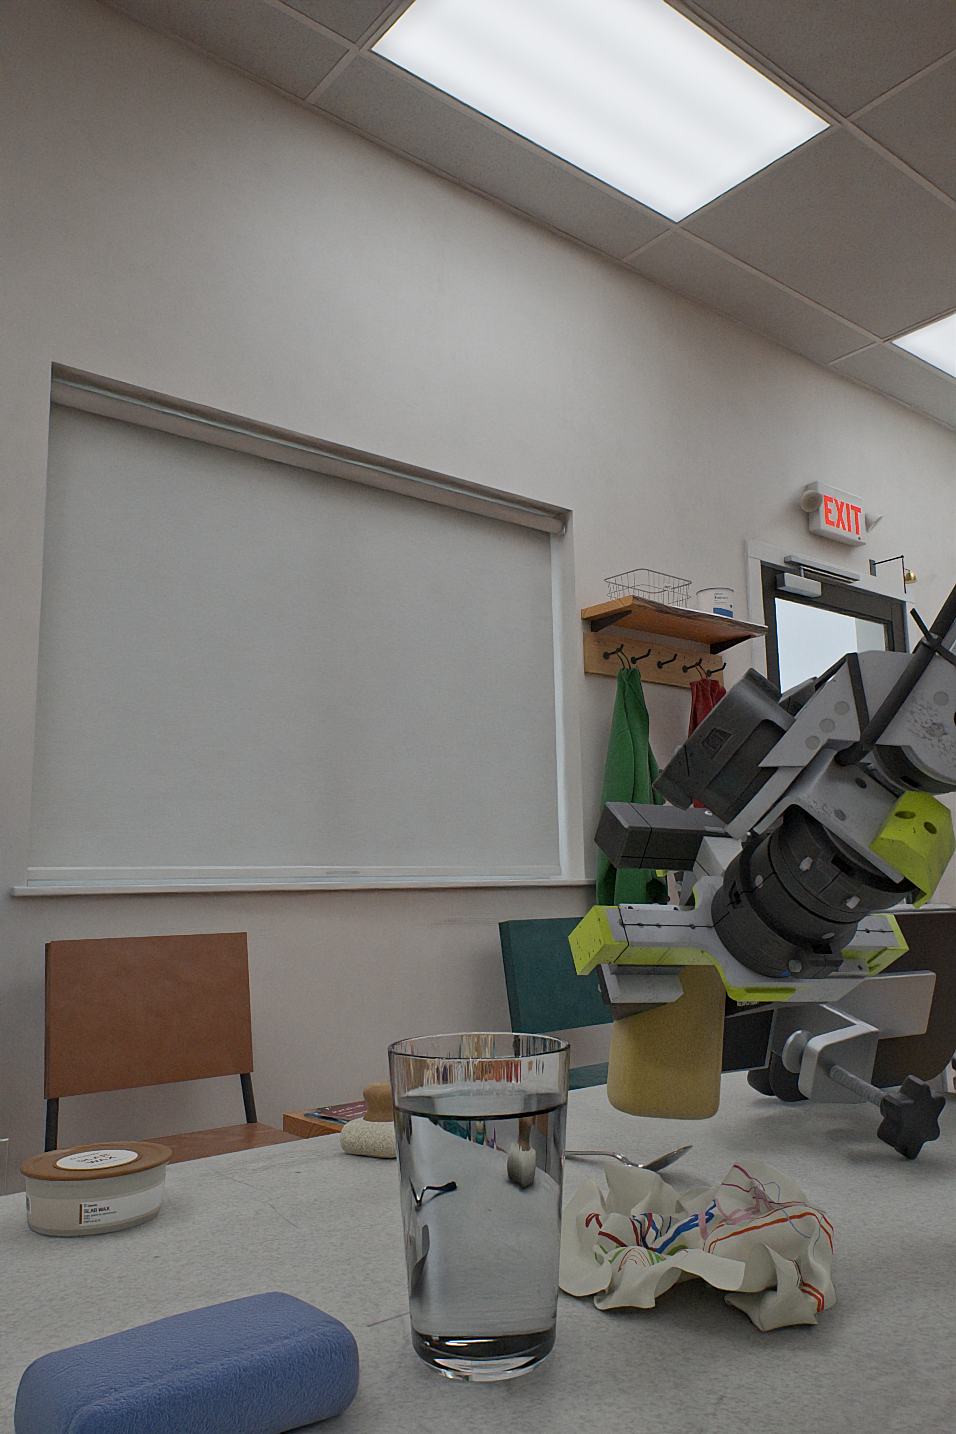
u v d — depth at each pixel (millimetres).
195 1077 2201
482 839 3112
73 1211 623
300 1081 2555
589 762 3310
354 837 2840
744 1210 544
